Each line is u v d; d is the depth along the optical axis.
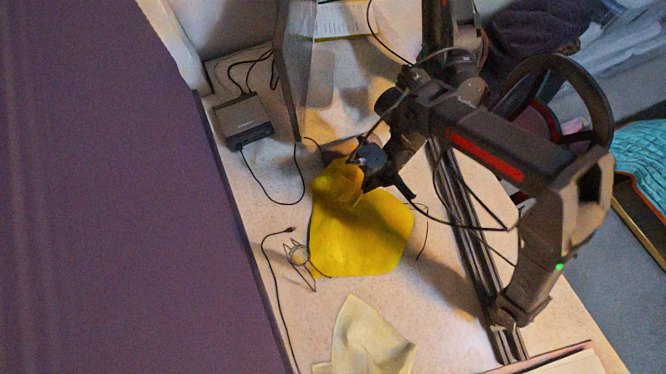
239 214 0.700
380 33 0.985
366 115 0.871
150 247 0.267
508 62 1.272
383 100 0.548
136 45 0.473
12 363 0.125
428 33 0.721
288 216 0.762
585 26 1.210
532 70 0.886
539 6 1.233
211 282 0.374
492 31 1.319
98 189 0.228
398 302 0.690
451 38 0.611
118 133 0.293
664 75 1.985
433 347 0.658
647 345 1.411
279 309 0.683
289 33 0.538
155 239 0.282
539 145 0.355
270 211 0.765
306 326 0.670
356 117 0.869
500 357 0.639
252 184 0.791
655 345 1.412
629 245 1.580
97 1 0.390
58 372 0.141
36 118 0.198
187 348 0.261
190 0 0.774
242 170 0.806
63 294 0.162
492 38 1.307
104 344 0.176
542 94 1.508
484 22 1.538
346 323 0.665
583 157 0.327
